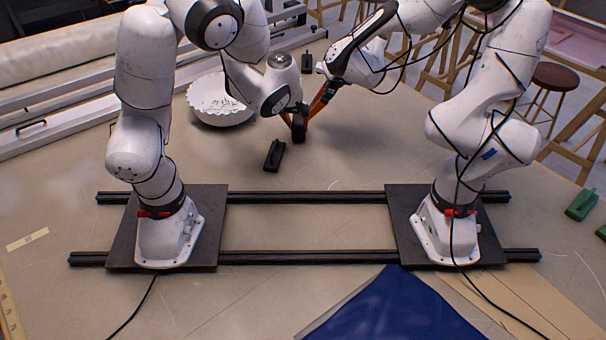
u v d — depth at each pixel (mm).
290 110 1264
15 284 1033
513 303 1028
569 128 2276
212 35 689
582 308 1025
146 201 996
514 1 792
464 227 1043
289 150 1415
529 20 780
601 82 3427
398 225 1150
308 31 2002
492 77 836
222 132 1475
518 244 1158
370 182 1316
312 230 1175
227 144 1429
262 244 1137
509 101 3175
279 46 1865
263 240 1146
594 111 2628
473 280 1072
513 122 877
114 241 1089
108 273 1061
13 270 1060
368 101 1634
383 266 1096
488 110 3106
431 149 1438
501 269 1097
